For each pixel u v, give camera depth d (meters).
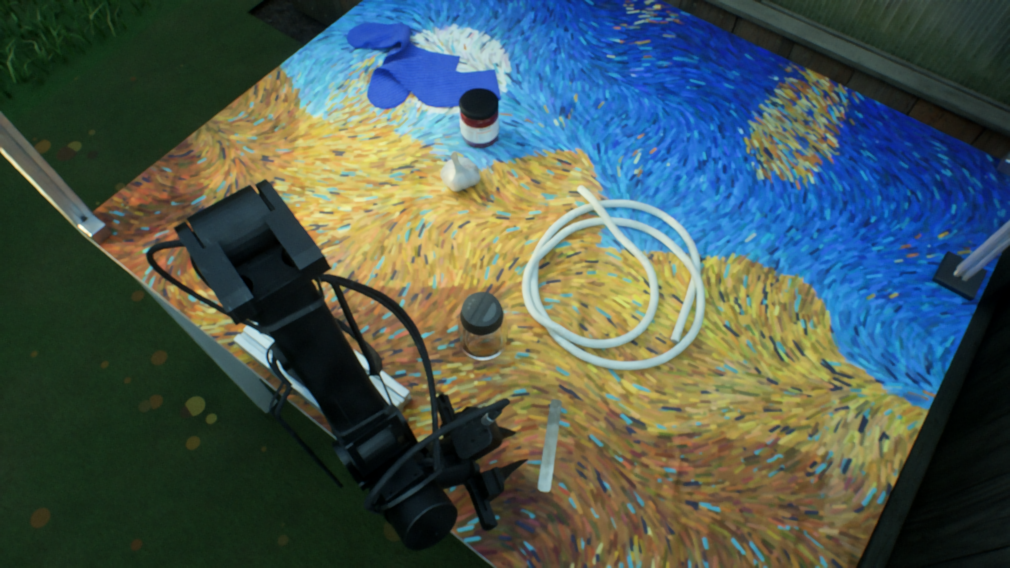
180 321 1.319
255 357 0.935
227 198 0.574
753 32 1.481
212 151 1.148
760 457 0.902
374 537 1.666
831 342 0.983
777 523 0.861
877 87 1.401
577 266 1.043
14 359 1.887
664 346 0.979
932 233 1.076
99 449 1.767
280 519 1.685
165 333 1.928
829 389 0.949
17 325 1.938
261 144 1.156
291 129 1.172
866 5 1.325
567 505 0.871
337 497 1.712
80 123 2.304
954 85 1.324
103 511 1.692
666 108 1.201
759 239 1.069
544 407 0.934
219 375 1.868
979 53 1.264
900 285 1.030
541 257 1.028
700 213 1.092
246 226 0.563
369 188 1.112
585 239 1.067
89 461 1.752
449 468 0.771
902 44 1.337
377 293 0.689
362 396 0.643
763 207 1.098
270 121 1.181
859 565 1.290
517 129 1.175
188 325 1.345
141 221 1.078
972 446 1.250
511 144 1.159
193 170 1.128
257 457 1.759
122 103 2.349
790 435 0.917
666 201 1.103
